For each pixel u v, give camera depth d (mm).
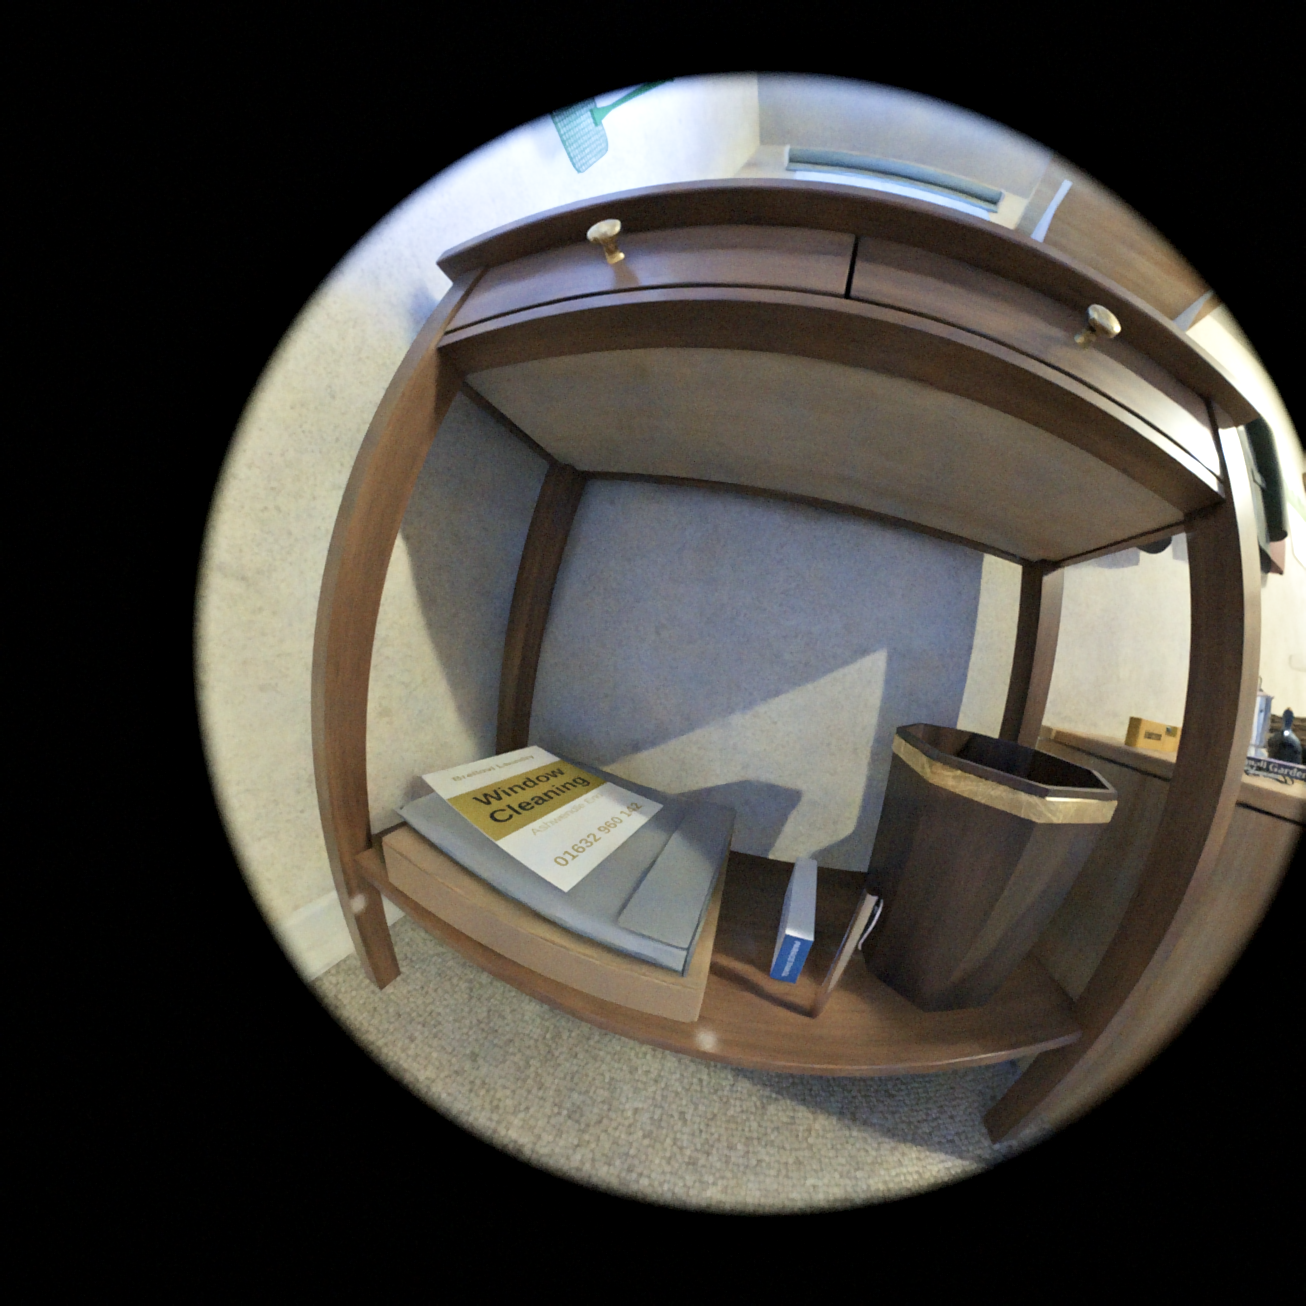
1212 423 99
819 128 375
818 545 407
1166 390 102
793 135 408
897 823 224
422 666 266
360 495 124
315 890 118
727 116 278
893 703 398
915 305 112
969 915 150
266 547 93
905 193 439
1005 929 140
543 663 422
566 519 369
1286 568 337
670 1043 116
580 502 425
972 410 157
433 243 108
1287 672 332
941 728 311
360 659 148
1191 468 103
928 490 267
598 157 160
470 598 323
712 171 371
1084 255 349
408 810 153
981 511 270
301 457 101
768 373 174
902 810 221
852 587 404
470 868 141
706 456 298
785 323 130
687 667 411
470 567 313
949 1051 114
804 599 406
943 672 396
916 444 210
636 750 412
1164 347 91
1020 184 365
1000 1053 105
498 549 352
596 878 174
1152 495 143
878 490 295
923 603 399
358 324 96
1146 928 104
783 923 214
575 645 419
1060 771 216
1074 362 107
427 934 201
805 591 407
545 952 132
